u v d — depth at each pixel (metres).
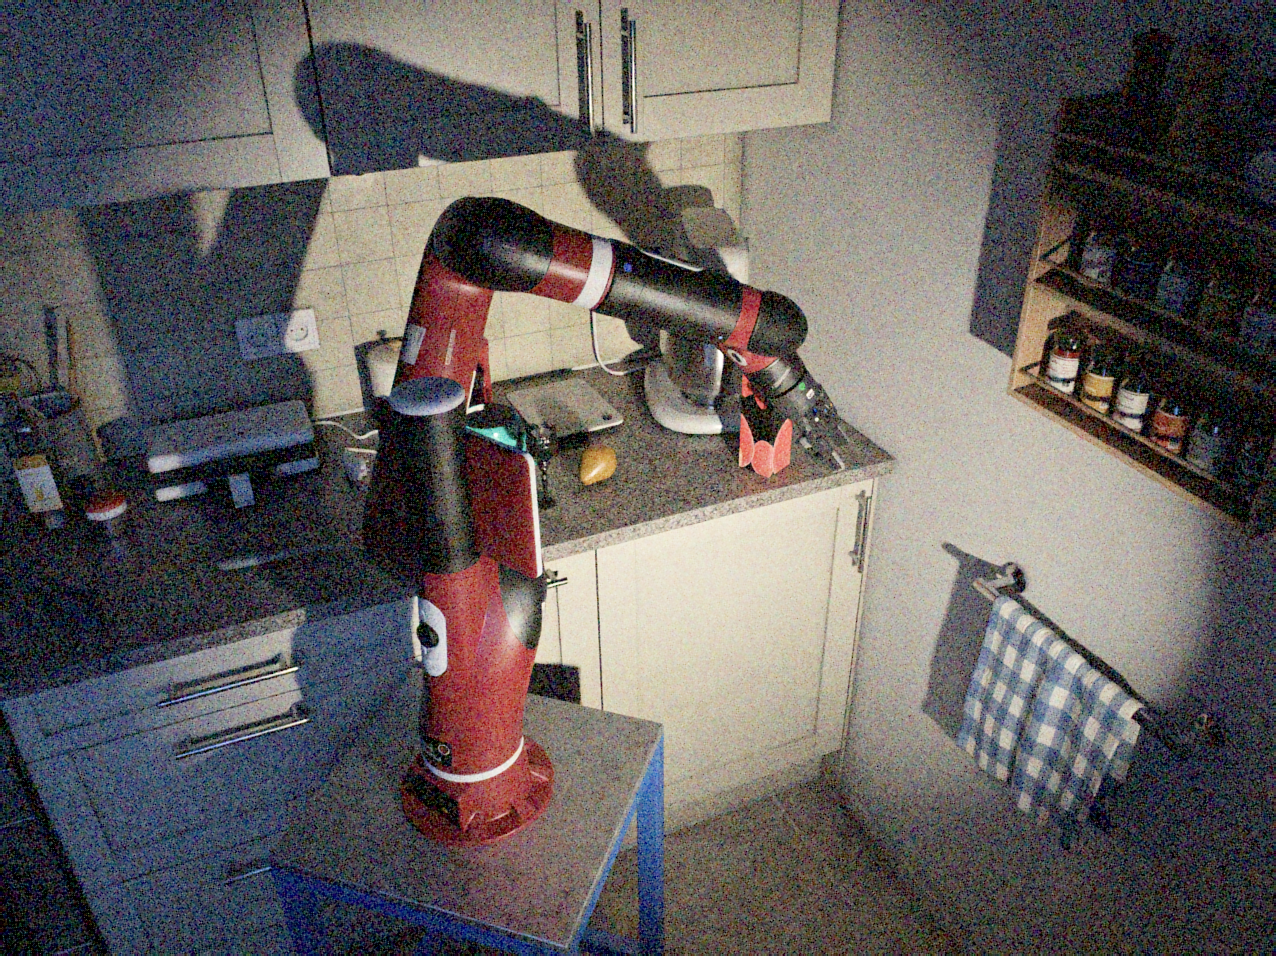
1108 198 1.300
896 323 1.780
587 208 2.052
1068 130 1.249
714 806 2.290
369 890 1.280
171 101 1.391
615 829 1.356
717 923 2.070
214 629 1.459
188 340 1.852
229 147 1.440
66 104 1.342
